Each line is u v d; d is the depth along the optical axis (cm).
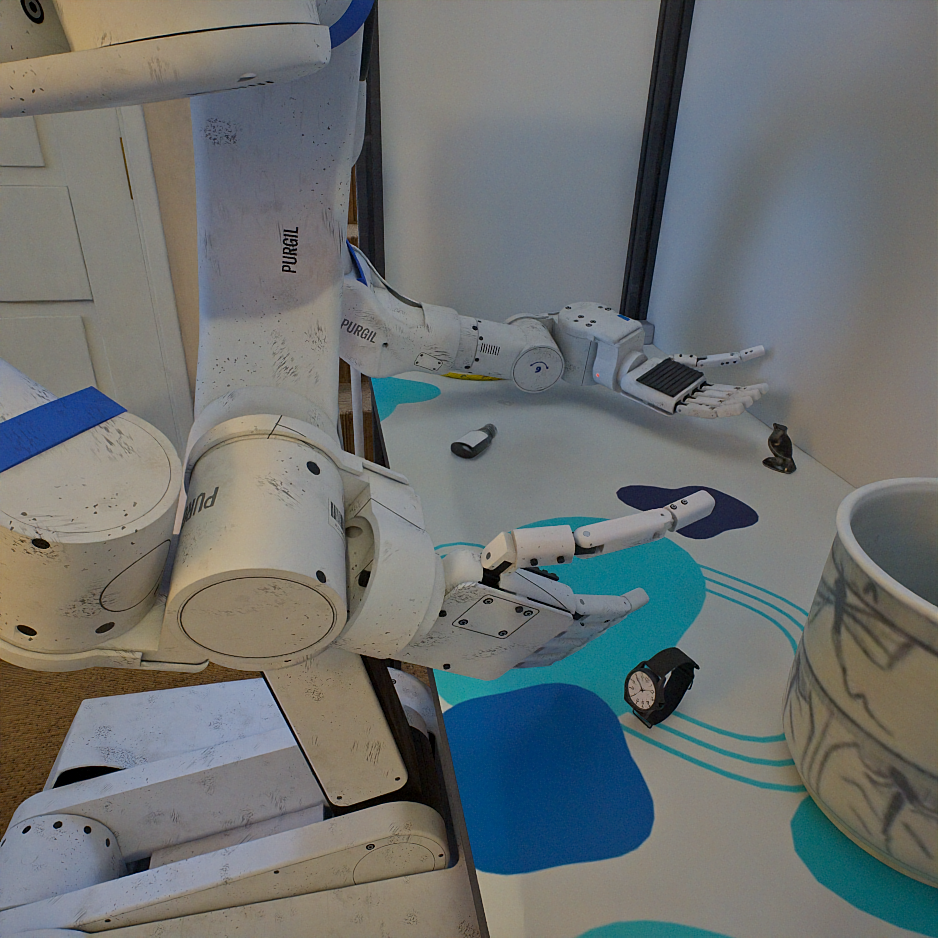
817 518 73.3
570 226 121.7
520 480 78.8
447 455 83.9
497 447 86.3
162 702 100.3
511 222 119.4
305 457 32.9
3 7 26.0
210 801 89.3
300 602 29.6
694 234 110.2
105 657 30.5
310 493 31.6
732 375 102.4
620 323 92.7
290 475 31.5
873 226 74.4
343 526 33.3
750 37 93.0
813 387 85.4
